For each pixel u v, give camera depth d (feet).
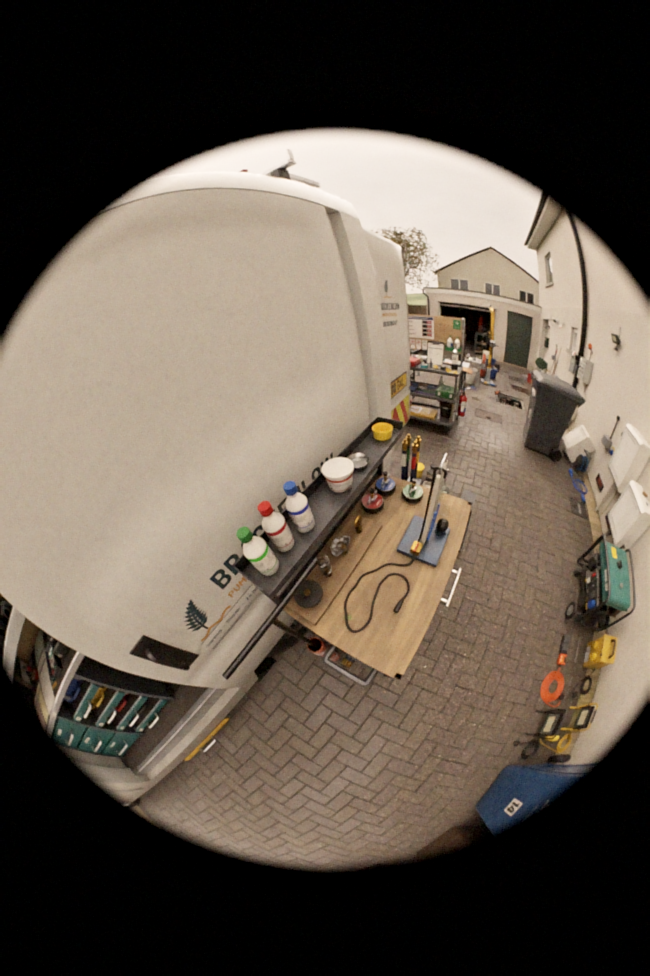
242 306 1.172
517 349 16.839
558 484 6.116
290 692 3.648
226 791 1.527
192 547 1.484
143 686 1.736
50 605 0.484
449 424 8.504
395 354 4.479
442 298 17.675
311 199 0.850
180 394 1.119
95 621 0.804
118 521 0.979
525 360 17.047
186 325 0.939
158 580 1.270
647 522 1.718
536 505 5.764
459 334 6.730
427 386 9.143
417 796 1.421
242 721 3.117
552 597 3.757
